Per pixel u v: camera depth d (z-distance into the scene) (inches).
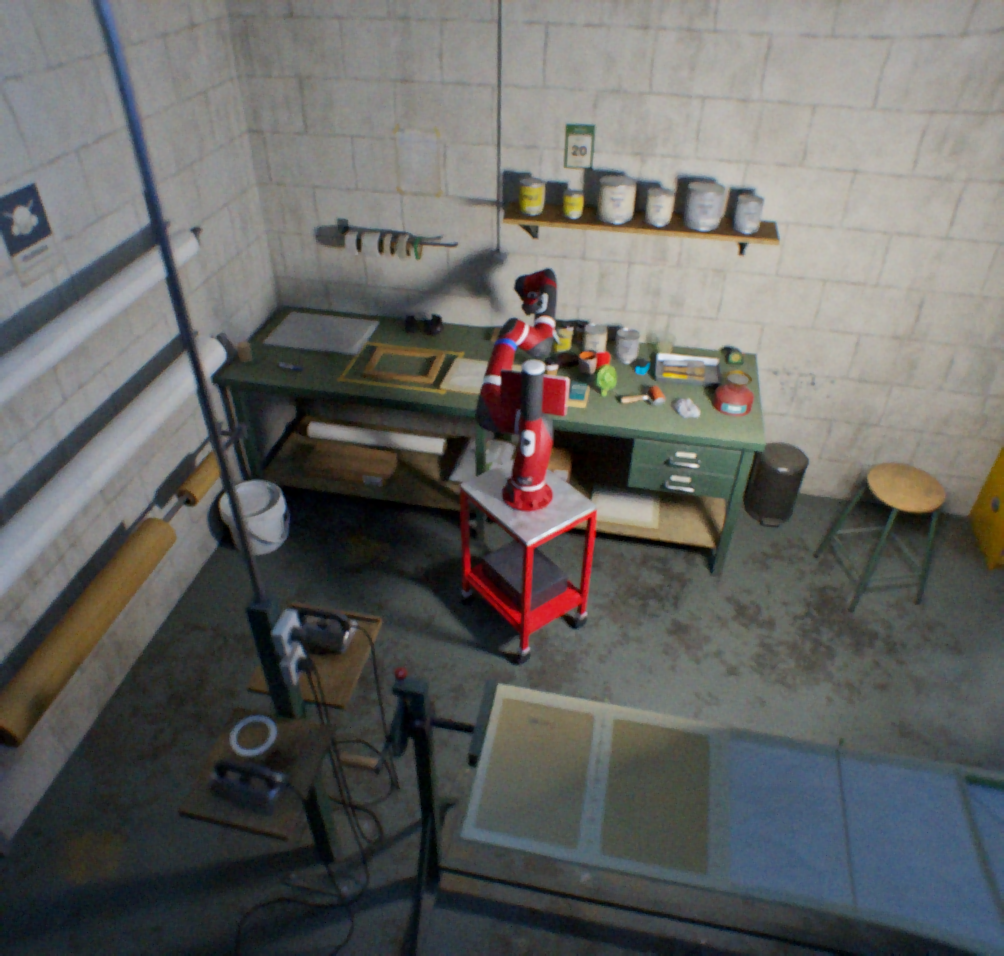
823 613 141.72
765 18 116.31
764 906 101.34
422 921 98.80
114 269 114.25
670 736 79.25
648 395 138.69
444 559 152.71
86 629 105.62
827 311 142.54
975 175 123.16
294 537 157.84
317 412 184.06
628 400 135.94
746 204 127.67
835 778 75.38
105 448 105.98
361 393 139.32
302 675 88.95
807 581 148.06
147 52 113.95
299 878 104.27
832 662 132.97
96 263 110.20
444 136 138.07
